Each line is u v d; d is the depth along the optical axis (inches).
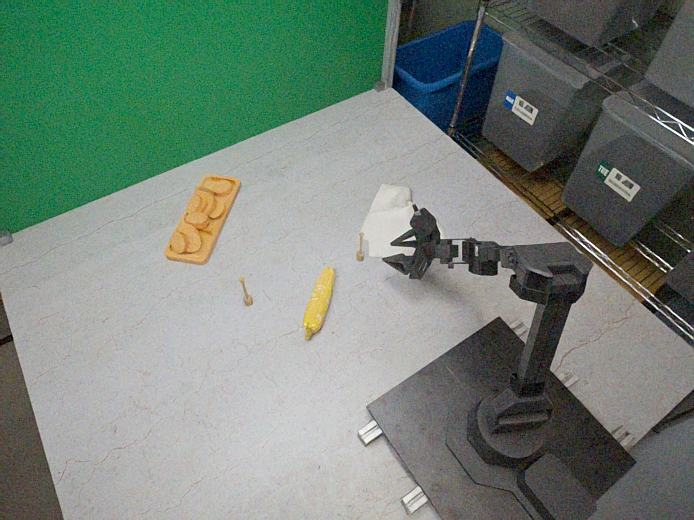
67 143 44.24
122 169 49.69
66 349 40.60
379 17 54.86
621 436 36.33
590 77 46.99
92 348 40.71
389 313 43.29
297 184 52.49
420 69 76.16
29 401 68.29
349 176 53.37
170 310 43.01
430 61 76.23
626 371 40.47
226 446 36.27
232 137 55.11
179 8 41.32
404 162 54.87
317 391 38.92
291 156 55.08
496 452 32.26
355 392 38.93
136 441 36.34
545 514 31.62
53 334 41.39
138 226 48.59
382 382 39.47
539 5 50.63
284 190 51.92
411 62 73.83
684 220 63.42
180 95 47.40
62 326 41.86
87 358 40.17
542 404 30.27
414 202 51.28
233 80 49.69
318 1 48.74
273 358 40.52
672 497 62.62
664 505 62.04
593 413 38.31
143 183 52.11
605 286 45.47
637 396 39.20
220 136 54.00
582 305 44.19
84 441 36.26
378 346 41.36
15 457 63.86
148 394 38.48
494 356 39.51
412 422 36.21
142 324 42.13
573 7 47.42
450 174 53.88
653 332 42.69
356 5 51.81
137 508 33.69
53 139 43.21
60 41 37.86
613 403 38.82
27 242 47.12
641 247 71.04
